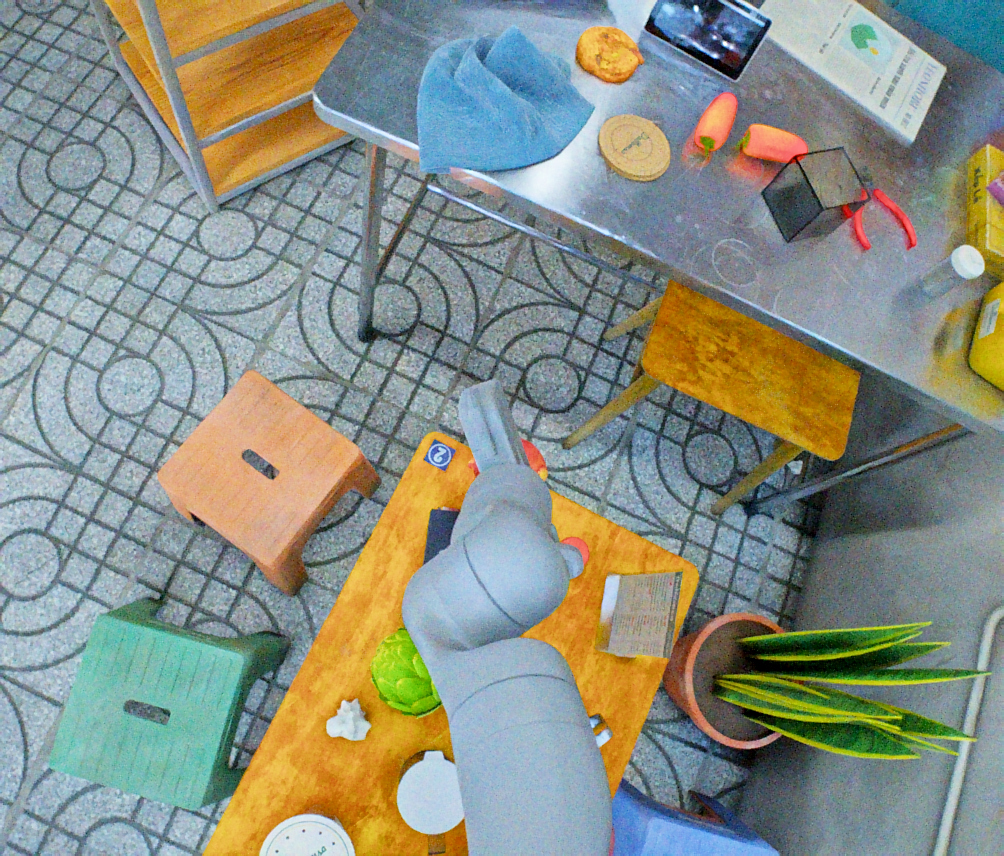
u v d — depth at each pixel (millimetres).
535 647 346
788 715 998
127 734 952
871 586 1279
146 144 1508
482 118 788
